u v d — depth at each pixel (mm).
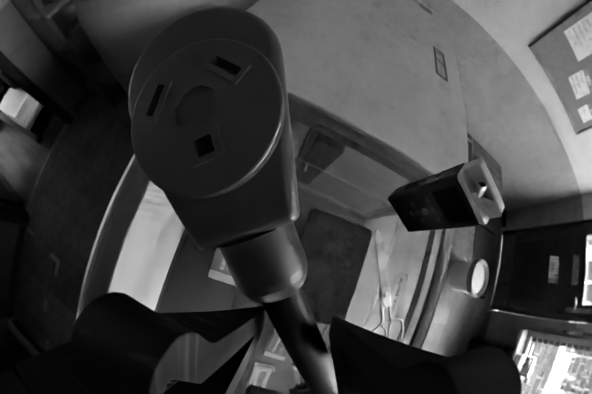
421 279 304
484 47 624
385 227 1348
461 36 656
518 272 1311
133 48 430
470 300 1407
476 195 160
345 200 1324
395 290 273
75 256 853
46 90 649
